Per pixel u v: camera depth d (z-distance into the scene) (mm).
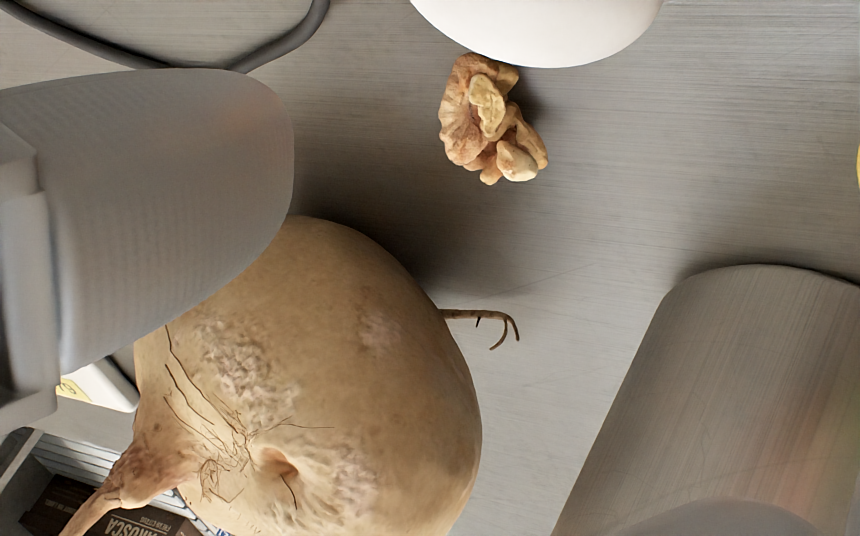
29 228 109
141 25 385
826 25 268
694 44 289
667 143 319
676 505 297
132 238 116
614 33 247
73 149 112
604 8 241
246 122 125
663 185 332
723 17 279
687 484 299
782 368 312
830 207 310
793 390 308
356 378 353
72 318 115
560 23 242
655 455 309
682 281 353
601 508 309
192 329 369
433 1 248
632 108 315
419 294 399
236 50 373
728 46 285
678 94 304
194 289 125
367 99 362
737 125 303
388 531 357
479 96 320
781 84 286
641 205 343
